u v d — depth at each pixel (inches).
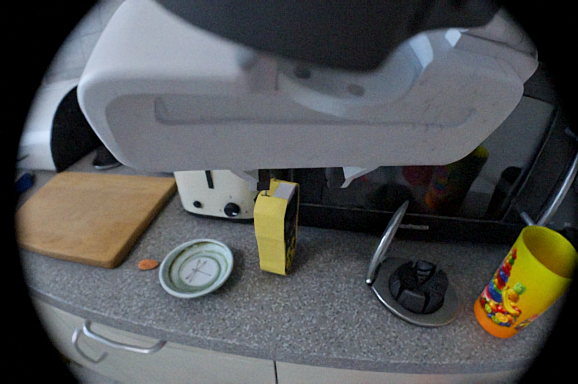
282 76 3.15
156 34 2.68
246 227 16.21
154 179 19.04
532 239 9.97
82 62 26.14
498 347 10.10
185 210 16.62
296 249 14.83
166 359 18.69
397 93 3.33
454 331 10.89
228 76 2.66
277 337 10.67
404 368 10.32
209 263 13.36
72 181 18.54
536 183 11.83
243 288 12.59
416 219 14.23
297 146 4.72
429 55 3.38
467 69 3.43
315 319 11.40
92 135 24.37
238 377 18.82
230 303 11.89
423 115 4.43
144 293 11.99
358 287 12.86
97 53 2.56
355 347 10.39
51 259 13.07
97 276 12.53
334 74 3.28
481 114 4.36
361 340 10.64
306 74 3.33
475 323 11.17
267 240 11.33
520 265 8.79
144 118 3.52
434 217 14.00
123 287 12.15
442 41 3.57
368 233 16.14
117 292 11.88
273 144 4.57
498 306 9.98
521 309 9.02
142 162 4.49
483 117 4.45
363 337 10.75
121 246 13.40
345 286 12.89
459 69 3.41
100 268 12.97
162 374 22.43
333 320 11.39
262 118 4.06
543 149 10.68
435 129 4.71
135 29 2.68
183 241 15.01
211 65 2.60
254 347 10.38
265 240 11.38
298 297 12.30
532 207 12.74
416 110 4.28
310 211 14.76
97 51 2.59
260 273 13.37
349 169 6.97
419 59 3.80
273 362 15.58
